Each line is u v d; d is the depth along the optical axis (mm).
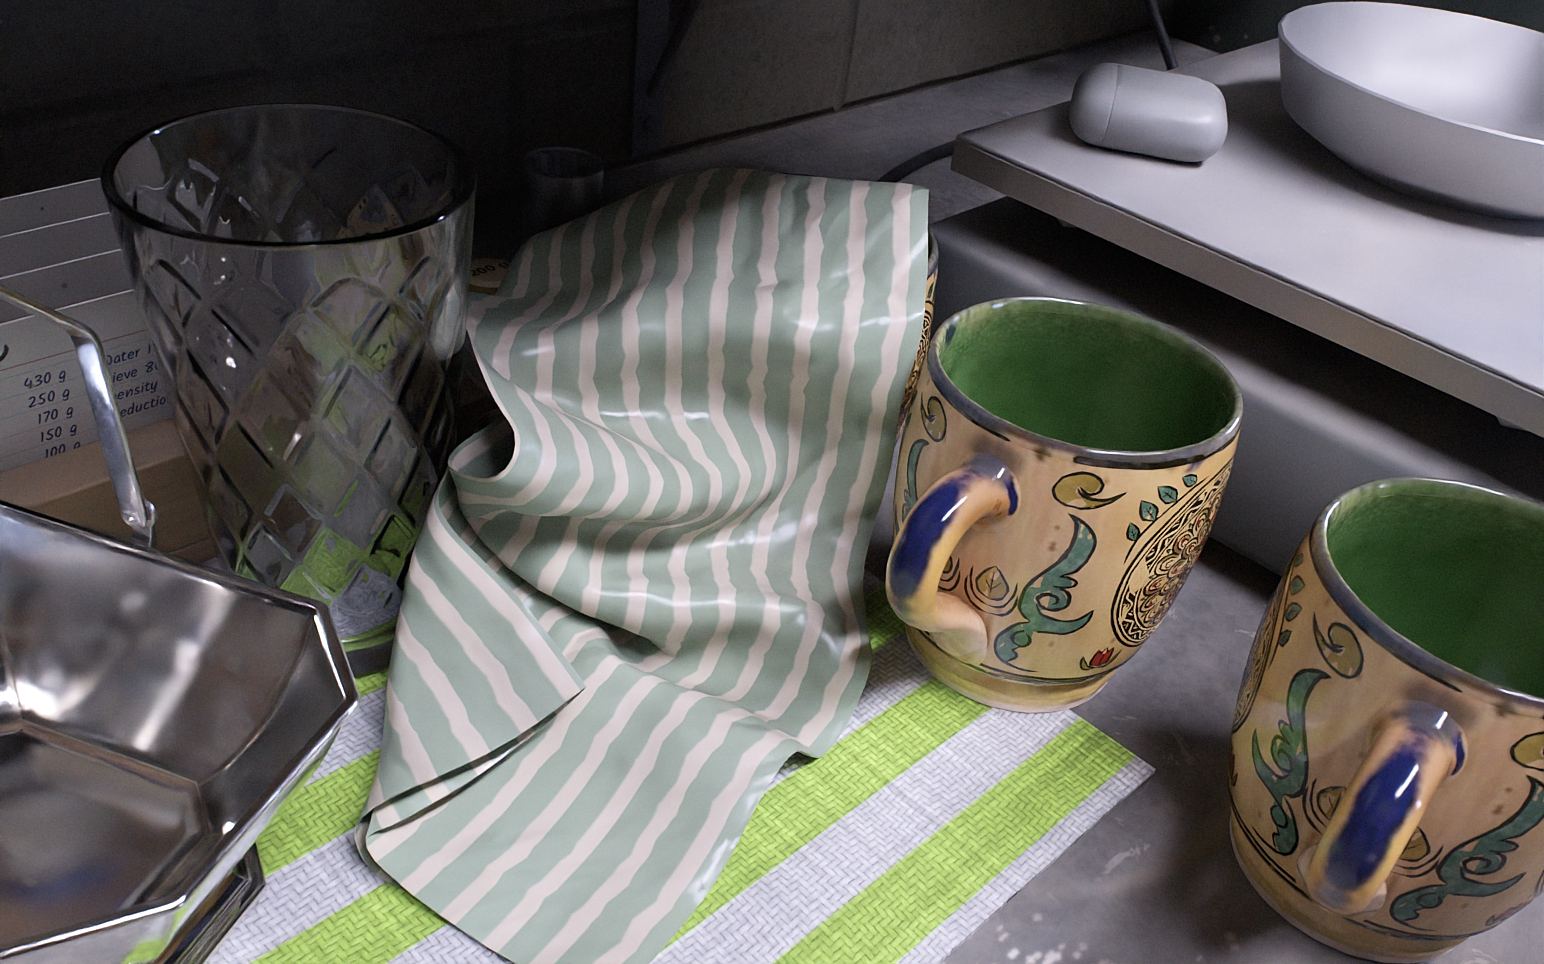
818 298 373
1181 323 451
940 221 498
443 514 349
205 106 520
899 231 380
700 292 369
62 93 480
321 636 294
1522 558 341
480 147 619
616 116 668
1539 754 279
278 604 301
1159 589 358
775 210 391
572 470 333
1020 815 361
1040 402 413
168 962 293
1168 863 357
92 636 319
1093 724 395
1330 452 409
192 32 502
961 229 493
